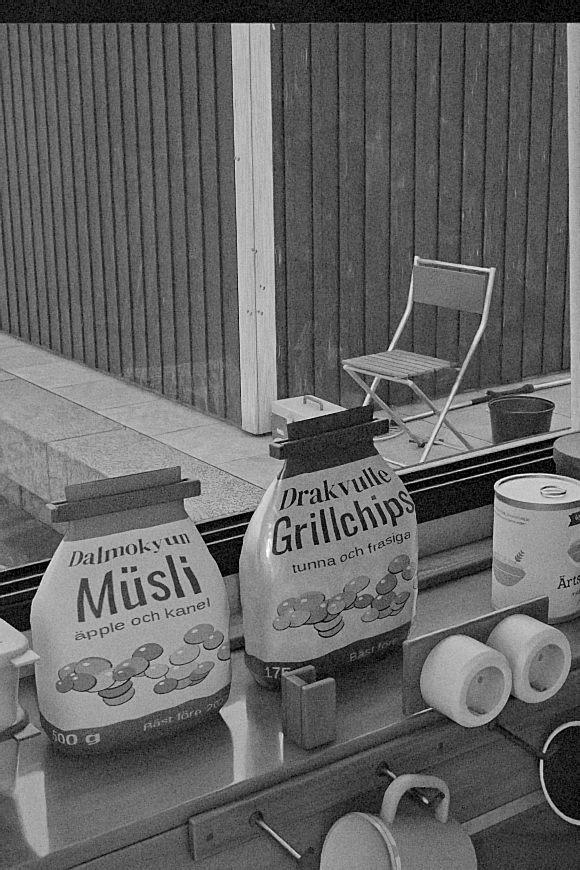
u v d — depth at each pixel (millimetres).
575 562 1151
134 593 947
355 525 1047
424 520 1285
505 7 1087
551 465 1368
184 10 921
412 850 925
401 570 1079
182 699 968
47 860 835
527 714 1061
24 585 1063
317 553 1022
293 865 961
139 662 943
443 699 974
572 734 1095
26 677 1076
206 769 932
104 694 936
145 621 943
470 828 1066
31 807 889
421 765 1003
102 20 889
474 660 969
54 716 940
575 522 1139
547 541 1136
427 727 1005
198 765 938
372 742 979
